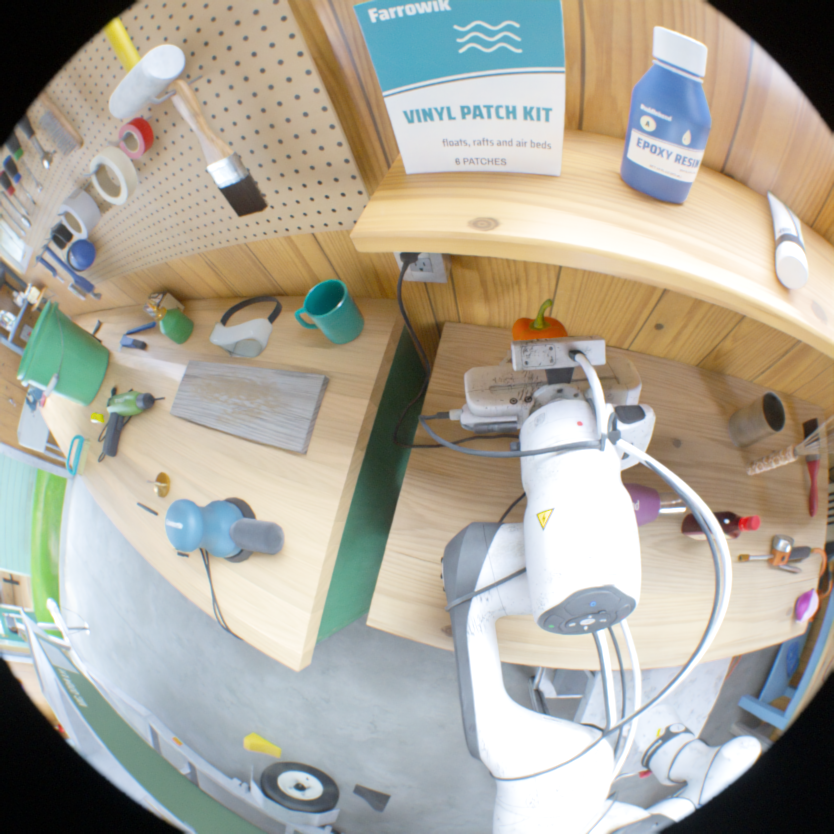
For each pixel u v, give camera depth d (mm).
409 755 871
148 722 662
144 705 1022
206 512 418
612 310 458
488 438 530
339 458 509
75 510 1833
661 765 172
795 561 278
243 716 1021
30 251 515
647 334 476
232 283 662
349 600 610
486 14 81
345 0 115
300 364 593
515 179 192
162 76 113
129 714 956
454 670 1039
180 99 159
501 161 189
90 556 1602
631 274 161
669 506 381
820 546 250
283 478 516
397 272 527
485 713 183
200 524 381
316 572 448
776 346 328
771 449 387
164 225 431
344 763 870
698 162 119
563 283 443
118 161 220
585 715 399
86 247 447
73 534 1742
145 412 665
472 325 618
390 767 844
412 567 482
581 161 192
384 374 580
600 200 172
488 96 140
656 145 126
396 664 1088
